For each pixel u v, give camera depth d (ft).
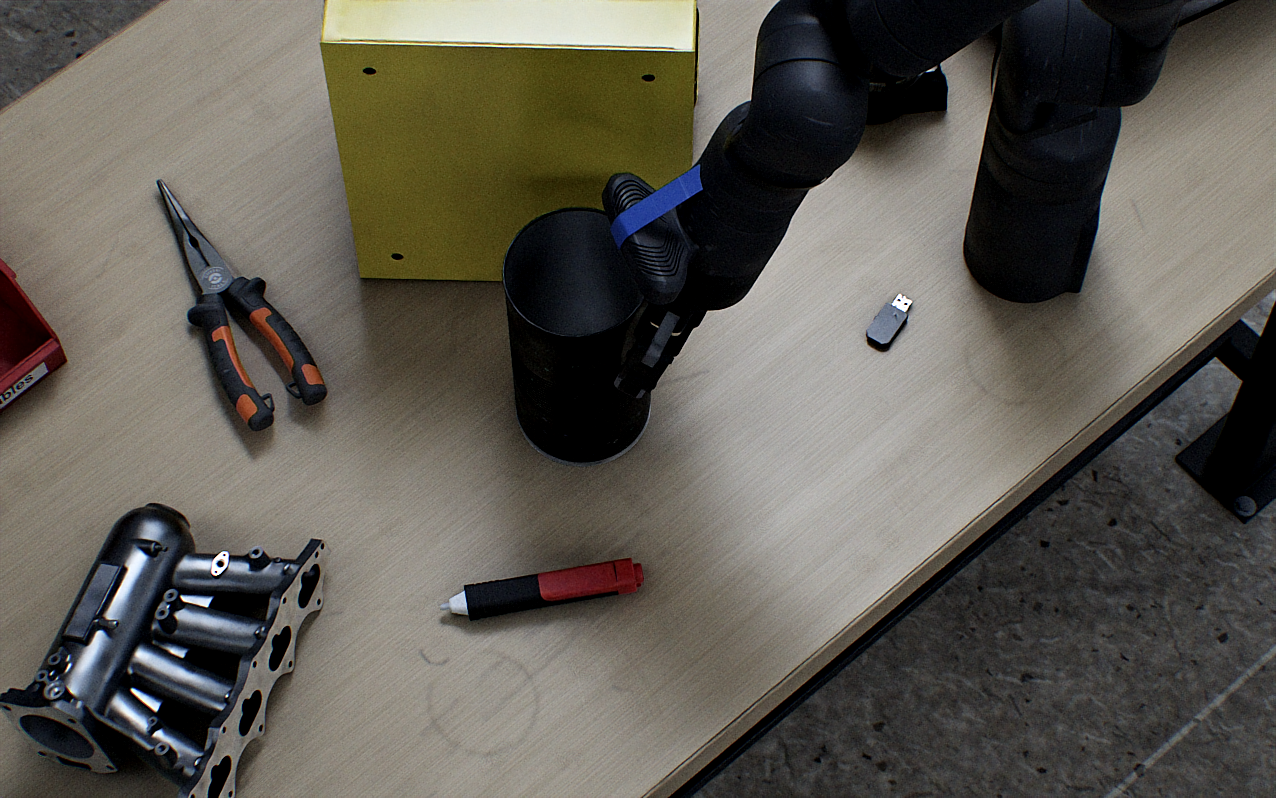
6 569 6.506
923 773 8.886
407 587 6.481
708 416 6.683
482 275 6.814
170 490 6.599
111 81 7.135
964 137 7.046
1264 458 9.151
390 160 6.378
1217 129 7.053
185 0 7.251
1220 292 6.835
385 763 6.282
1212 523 9.286
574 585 6.399
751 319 6.806
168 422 6.682
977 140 7.041
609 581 6.400
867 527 6.546
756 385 6.722
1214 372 9.548
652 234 5.731
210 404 6.704
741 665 6.387
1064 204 6.412
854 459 6.629
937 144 7.036
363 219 6.605
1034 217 6.462
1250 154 7.018
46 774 6.273
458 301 6.832
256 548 6.347
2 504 6.584
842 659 8.300
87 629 6.158
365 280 6.861
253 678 6.196
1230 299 6.825
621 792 6.248
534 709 6.340
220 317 6.732
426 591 6.476
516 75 6.066
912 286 6.846
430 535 6.542
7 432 6.672
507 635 6.424
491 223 6.602
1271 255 6.882
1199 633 9.104
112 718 6.135
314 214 6.949
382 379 6.734
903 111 7.063
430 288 6.850
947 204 6.954
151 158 7.027
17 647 6.416
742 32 7.197
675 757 6.285
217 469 6.624
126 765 6.282
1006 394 6.707
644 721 6.325
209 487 6.602
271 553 6.522
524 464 6.626
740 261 5.763
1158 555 9.233
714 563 6.506
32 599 6.471
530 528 6.549
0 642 6.422
